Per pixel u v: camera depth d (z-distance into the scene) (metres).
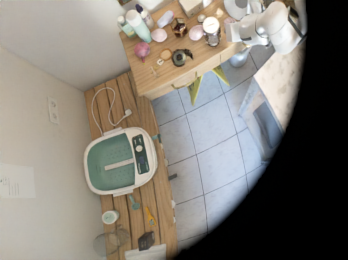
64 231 0.828
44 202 0.866
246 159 0.909
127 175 1.084
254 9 0.413
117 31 1.198
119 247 0.840
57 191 0.965
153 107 1.640
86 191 1.121
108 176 1.151
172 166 1.289
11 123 0.999
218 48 0.798
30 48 1.248
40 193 0.884
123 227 0.917
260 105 0.880
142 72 1.010
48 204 0.875
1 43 1.202
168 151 1.375
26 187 0.850
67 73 1.465
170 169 1.286
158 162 1.035
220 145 1.118
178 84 0.988
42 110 1.217
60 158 1.119
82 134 1.398
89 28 1.164
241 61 1.190
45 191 0.912
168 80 0.905
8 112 1.021
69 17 1.097
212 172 1.051
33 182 0.894
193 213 0.958
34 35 1.173
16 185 0.820
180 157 1.286
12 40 1.190
